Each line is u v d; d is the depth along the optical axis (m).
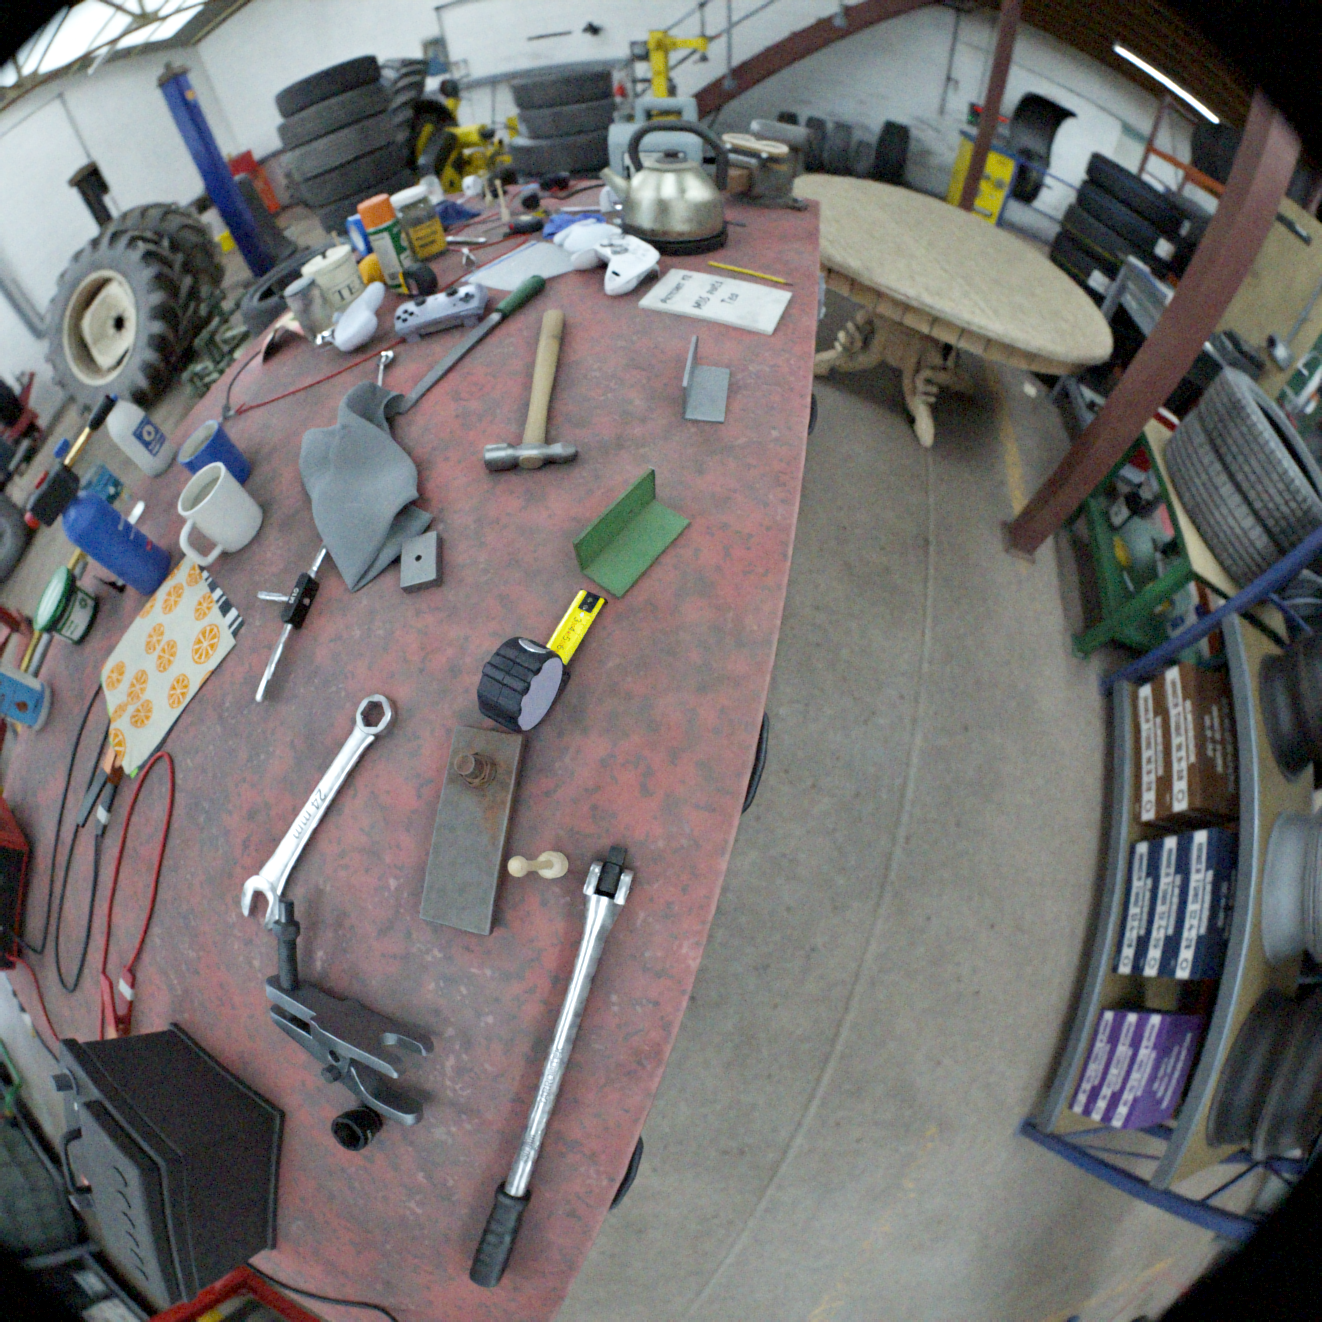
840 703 1.289
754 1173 0.814
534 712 0.381
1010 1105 0.768
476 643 0.447
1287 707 0.457
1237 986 0.327
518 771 0.383
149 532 0.580
